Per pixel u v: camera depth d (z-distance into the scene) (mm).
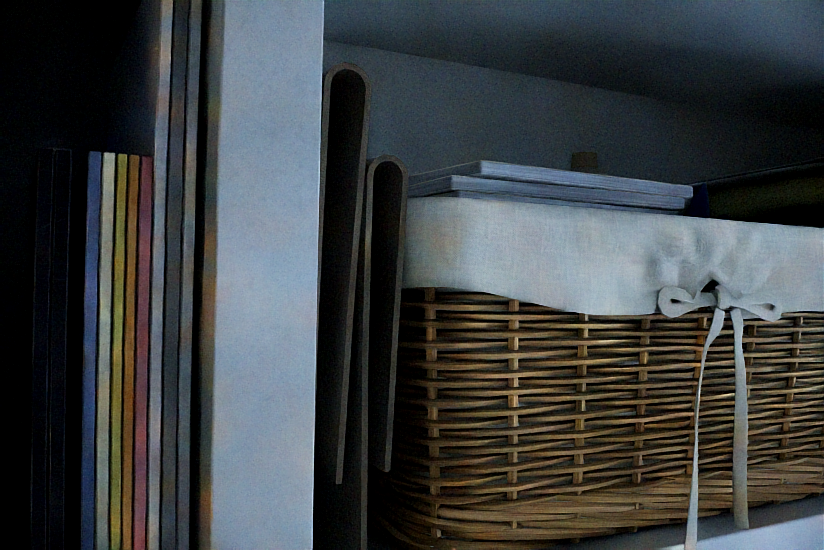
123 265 305
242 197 305
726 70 705
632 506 434
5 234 535
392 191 367
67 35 554
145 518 309
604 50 657
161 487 312
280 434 312
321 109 342
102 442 301
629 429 433
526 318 389
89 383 299
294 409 315
